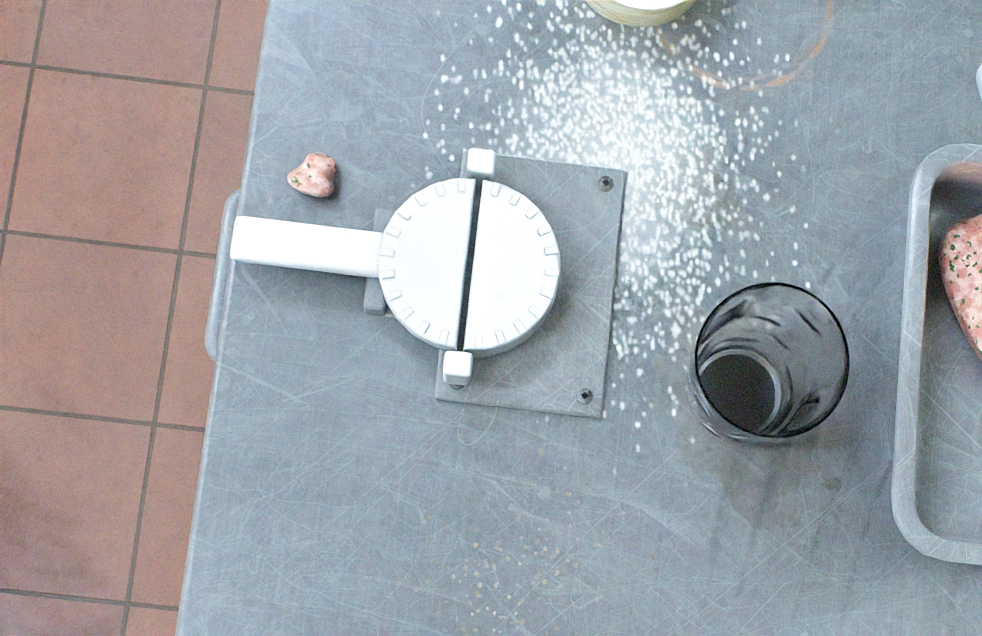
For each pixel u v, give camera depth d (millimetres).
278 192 836
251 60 1682
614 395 831
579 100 859
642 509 821
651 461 826
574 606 809
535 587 809
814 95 871
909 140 871
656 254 847
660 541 818
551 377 823
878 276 855
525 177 842
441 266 805
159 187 1648
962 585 828
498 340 799
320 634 796
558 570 811
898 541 829
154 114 1662
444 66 856
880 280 854
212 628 792
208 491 804
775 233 854
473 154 811
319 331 824
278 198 835
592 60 864
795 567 822
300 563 801
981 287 831
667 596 814
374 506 810
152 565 1577
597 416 823
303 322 824
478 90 855
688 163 858
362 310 828
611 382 832
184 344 1620
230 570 798
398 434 817
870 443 837
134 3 1683
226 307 823
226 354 818
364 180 841
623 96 862
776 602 818
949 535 826
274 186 836
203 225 1645
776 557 822
